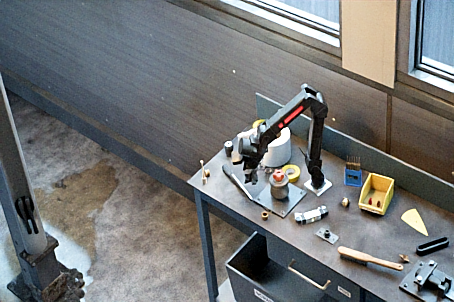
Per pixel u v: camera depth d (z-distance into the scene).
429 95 3.263
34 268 4.250
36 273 4.264
